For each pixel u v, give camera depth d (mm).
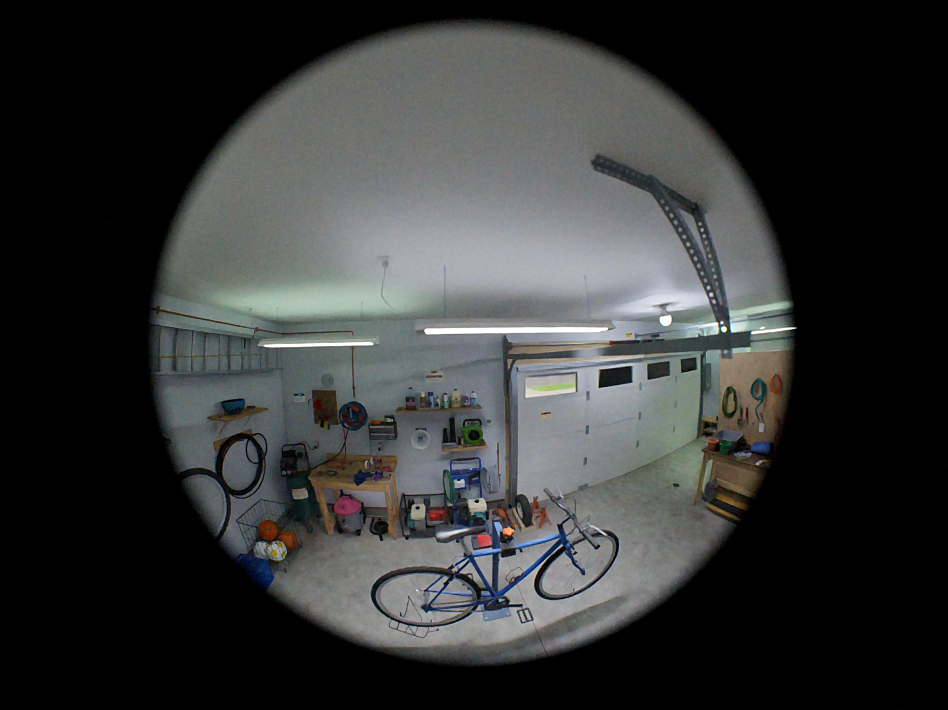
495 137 390
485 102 297
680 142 287
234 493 1178
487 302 2021
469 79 246
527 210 685
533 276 1355
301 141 310
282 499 1902
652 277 1237
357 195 547
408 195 586
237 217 466
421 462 2598
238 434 1445
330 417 2439
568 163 453
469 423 2735
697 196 440
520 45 177
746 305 1720
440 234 840
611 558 1019
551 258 1079
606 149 381
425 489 2569
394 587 1303
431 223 756
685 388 3383
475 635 866
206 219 405
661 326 3414
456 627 939
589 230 781
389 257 993
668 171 390
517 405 2779
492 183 555
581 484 2853
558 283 1484
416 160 450
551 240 891
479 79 246
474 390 2778
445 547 1921
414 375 2680
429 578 1460
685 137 268
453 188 573
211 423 1176
